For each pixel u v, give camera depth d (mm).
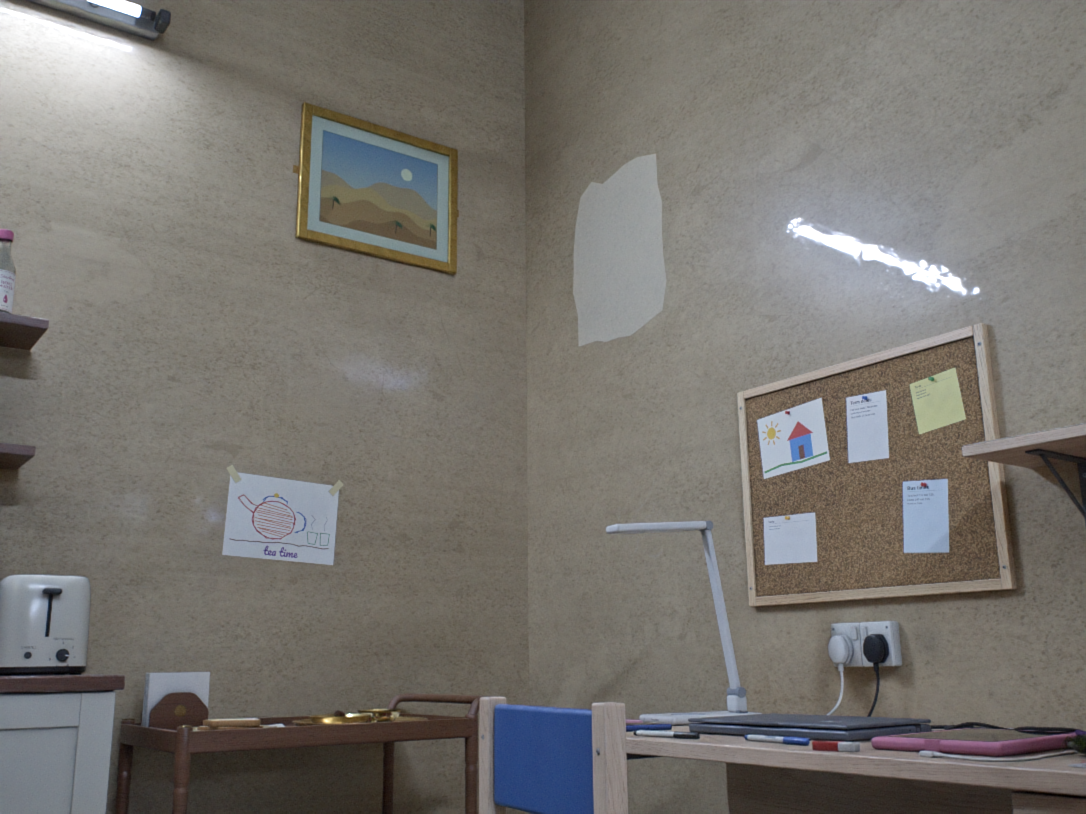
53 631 2030
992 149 2049
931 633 2021
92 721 1952
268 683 2614
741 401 2486
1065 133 1930
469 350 3170
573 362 3086
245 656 2594
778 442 2382
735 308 2568
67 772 1919
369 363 2960
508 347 3258
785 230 2467
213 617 2567
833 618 2212
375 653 2797
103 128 2645
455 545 3007
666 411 2725
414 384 3033
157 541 2524
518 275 3338
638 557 2741
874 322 2225
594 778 1363
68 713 1932
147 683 2319
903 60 2251
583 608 2899
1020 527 1903
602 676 2797
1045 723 1821
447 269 3156
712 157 2707
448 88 3321
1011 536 1915
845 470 2222
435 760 2838
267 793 2559
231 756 2527
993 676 1908
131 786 2384
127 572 2470
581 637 2890
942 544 2012
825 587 2225
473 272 3236
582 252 3119
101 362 2530
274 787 2572
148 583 2493
